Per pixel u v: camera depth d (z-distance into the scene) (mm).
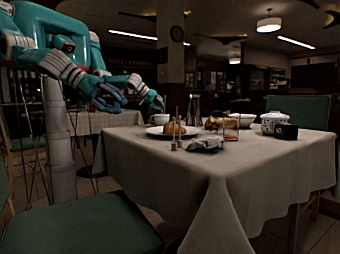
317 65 3021
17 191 2010
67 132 1201
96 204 840
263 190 569
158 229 1427
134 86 1075
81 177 2350
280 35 7040
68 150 1219
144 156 726
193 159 573
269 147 693
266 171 580
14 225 710
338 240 1292
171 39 3965
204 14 5138
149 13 5041
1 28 735
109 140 1006
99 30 6316
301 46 8713
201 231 453
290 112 1528
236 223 453
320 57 9060
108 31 6430
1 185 671
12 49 698
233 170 495
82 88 580
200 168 509
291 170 685
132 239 639
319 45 8552
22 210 1674
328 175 868
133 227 699
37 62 590
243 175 508
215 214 448
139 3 4478
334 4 4592
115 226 705
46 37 1132
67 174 1210
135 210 810
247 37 7271
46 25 1029
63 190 1204
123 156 865
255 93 3259
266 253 1197
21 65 687
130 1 4376
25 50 672
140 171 751
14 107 3328
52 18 1019
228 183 485
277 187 626
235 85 5599
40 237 643
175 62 4086
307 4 4591
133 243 622
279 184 629
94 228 695
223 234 447
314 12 5049
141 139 838
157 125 1137
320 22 5767
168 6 3838
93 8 4703
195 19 5481
